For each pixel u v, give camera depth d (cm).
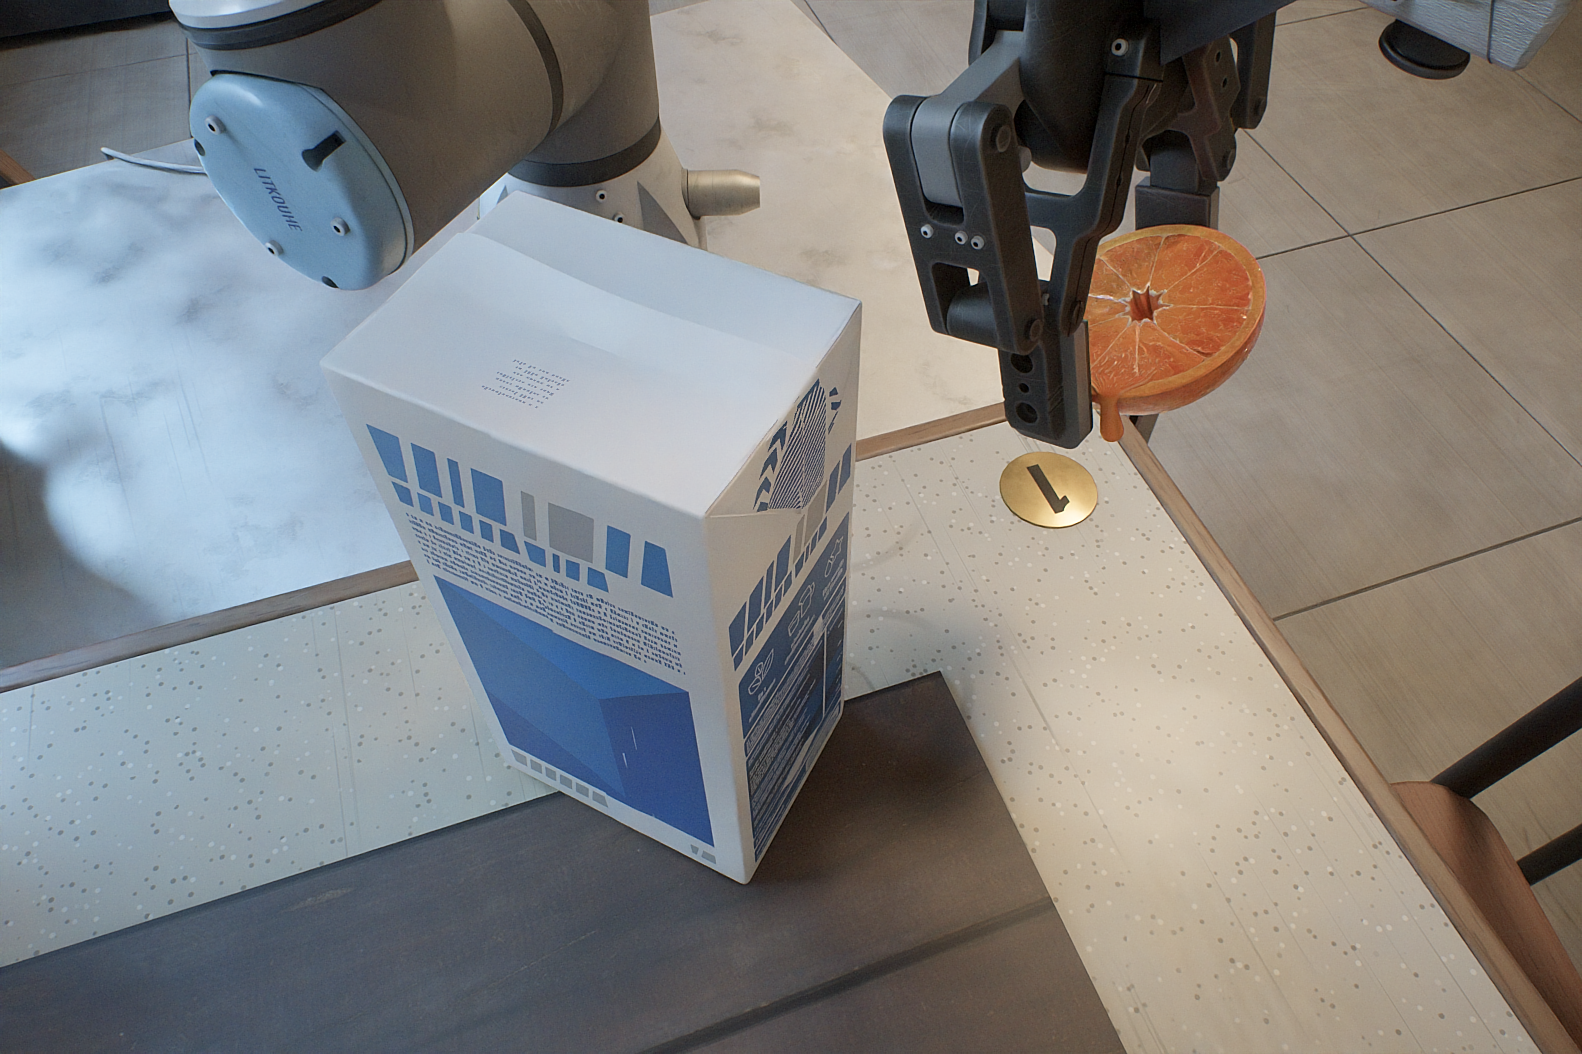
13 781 35.2
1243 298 28.1
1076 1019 30.9
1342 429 145.2
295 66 38.2
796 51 75.9
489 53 43.3
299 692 37.2
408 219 41.8
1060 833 34.3
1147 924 32.7
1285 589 130.2
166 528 51.5
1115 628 38.8
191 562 50.4
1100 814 34.7
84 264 62.5
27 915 32.7
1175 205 30.6
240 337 59.1
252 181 41.7
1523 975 31.9
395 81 39.9
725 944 32.1
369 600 39.4
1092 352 29.1
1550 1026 31.0
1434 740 118.7
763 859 33.6
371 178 39.9
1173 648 38.3
